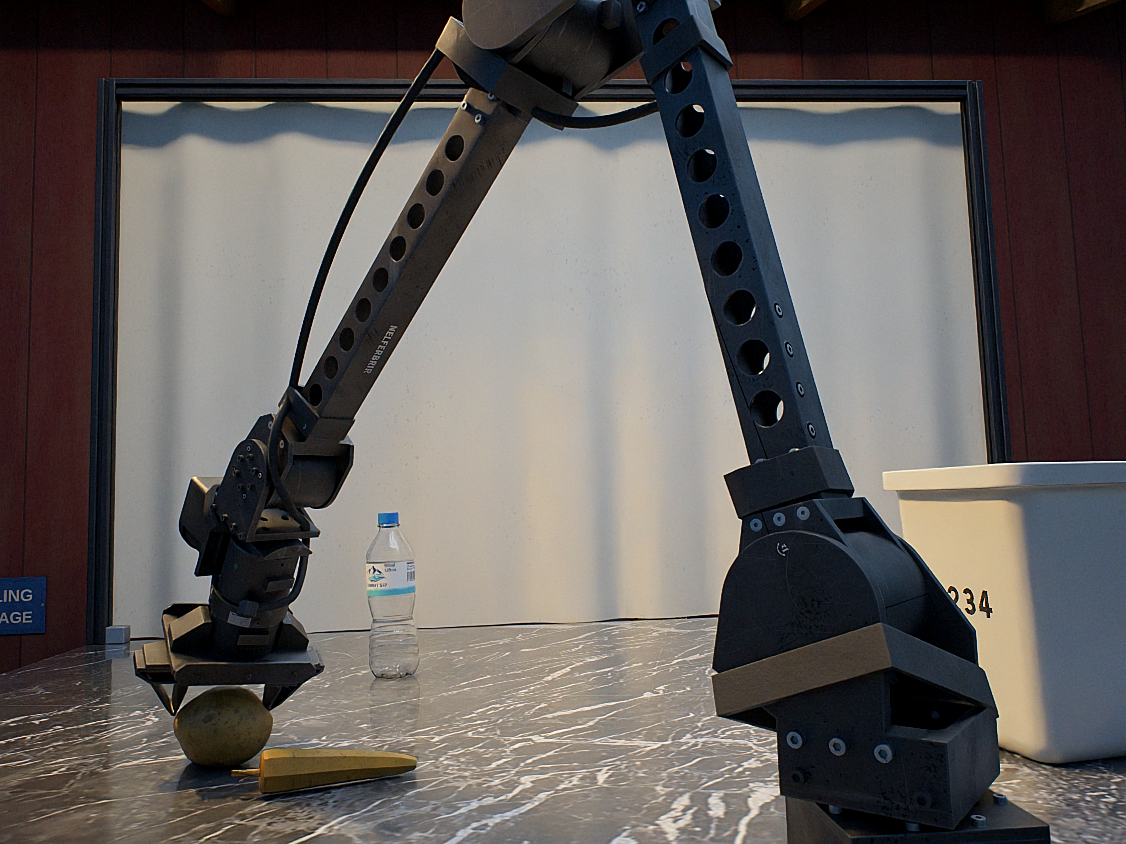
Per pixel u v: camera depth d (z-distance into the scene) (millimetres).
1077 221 2448
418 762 713
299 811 606
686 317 1582
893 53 2459
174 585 1459
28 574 2165
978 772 371
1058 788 606
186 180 1529
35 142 2269
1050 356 2403
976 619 706
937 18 2478
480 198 595
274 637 729
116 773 708
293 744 778
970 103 1595
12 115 2272
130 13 2320
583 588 1503
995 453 1535
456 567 1501
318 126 1559
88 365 2224
